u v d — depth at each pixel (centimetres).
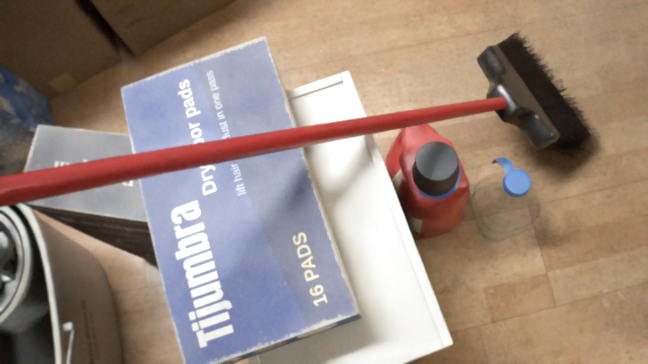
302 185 65.1
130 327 105.6
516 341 105.0
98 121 119.6
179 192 64.9
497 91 101.0
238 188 65.0
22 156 112.4
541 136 102.2
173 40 125.9
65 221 80.2
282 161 66.0
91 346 90.9
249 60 70.3
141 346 104.5
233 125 67.5
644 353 103.9
